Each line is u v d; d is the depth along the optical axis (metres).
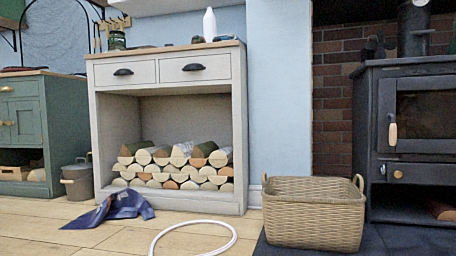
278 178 1.140
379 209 1.149
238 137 1.162
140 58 1.258
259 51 1.232
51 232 1.053
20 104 1.497
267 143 1.257
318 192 1.106
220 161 1.290
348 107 1.564
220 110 1.609
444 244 0.883
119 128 1.553
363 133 1.108
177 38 1.656
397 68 0.986
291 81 1.205
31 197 1.523
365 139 1.072
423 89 0.950
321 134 1.615
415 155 0.988
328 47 1.566
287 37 1.195
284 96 1.219
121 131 1.570
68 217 1.211
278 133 1.239
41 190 1.495
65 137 1.568
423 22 1.131
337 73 1.565
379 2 1.254
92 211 1.243
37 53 1.954
